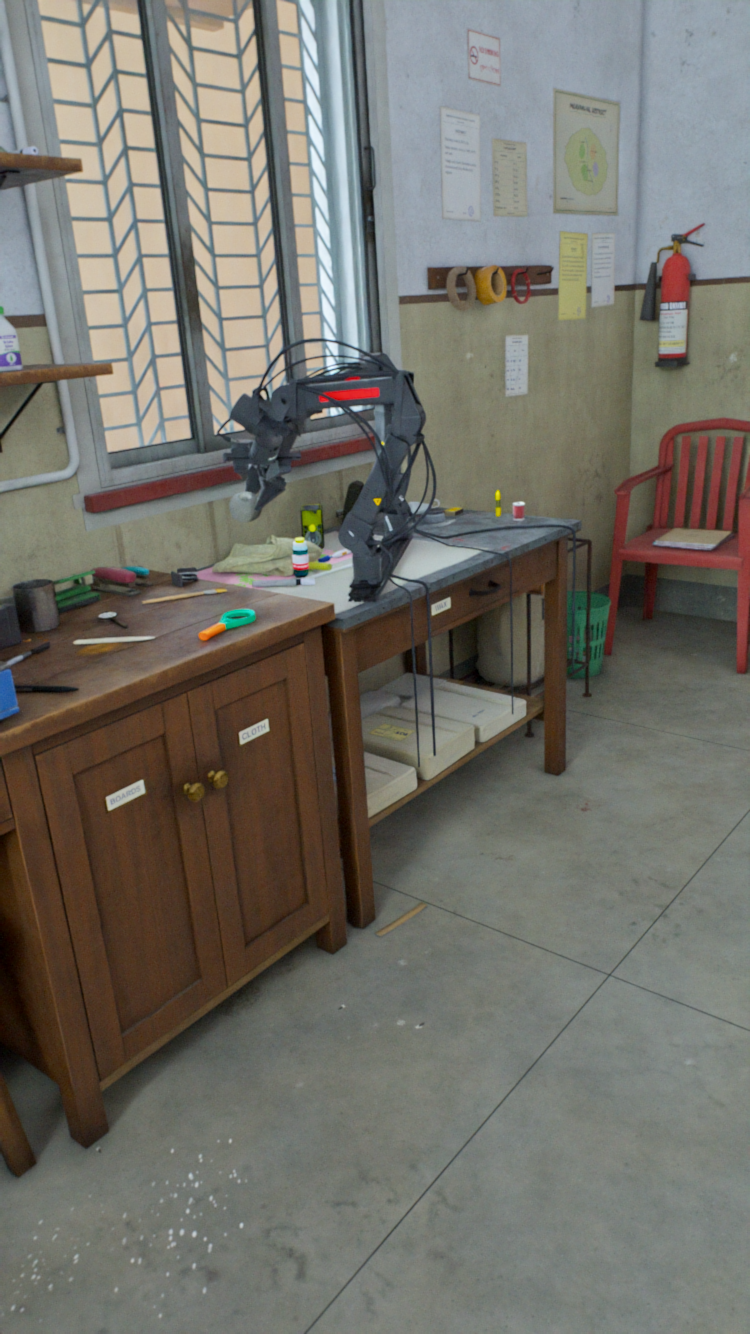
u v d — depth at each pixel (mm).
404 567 2277
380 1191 1564
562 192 3385
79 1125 1662
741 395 3809
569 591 3714
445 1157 1618
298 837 1989
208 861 1786
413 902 2316
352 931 2222
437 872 2432
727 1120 1655
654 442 4089
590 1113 1687
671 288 3728
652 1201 1517
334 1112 1724
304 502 2647
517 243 3227
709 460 3967
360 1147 1648
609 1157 1599
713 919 2183
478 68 2903
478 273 3027
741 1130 1634
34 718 1425
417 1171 1596
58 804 1506
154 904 1711
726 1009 1909
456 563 2285
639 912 2224
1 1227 1543
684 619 4174
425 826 2650
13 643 1758
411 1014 1950
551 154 3292
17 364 1708
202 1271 1451
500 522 2678
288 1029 1931
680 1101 1700
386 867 2468
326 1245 1479
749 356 3746
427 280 2893
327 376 1900
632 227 3830
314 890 2049
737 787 2750
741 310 3712
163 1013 1764
